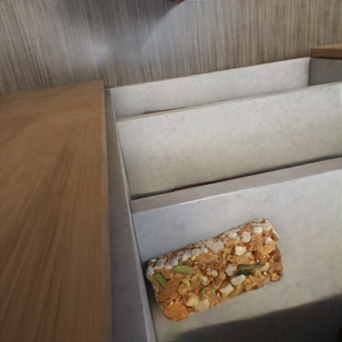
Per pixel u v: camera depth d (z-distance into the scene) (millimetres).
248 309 240
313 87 464
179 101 689
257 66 696
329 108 474
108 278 109
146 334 99
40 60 701
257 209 207
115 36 714
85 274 96
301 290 245
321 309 258
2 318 84
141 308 109
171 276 197
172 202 196
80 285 92
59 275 97
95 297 87
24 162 206
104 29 704
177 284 201
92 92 486
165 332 231
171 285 200
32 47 688
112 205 181
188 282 201
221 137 456
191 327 235
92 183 160
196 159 461
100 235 116
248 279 213
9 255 111
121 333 100
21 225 129
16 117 366
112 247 143
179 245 205
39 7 664
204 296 208
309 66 719
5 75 698
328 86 461
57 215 133
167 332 232
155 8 709
